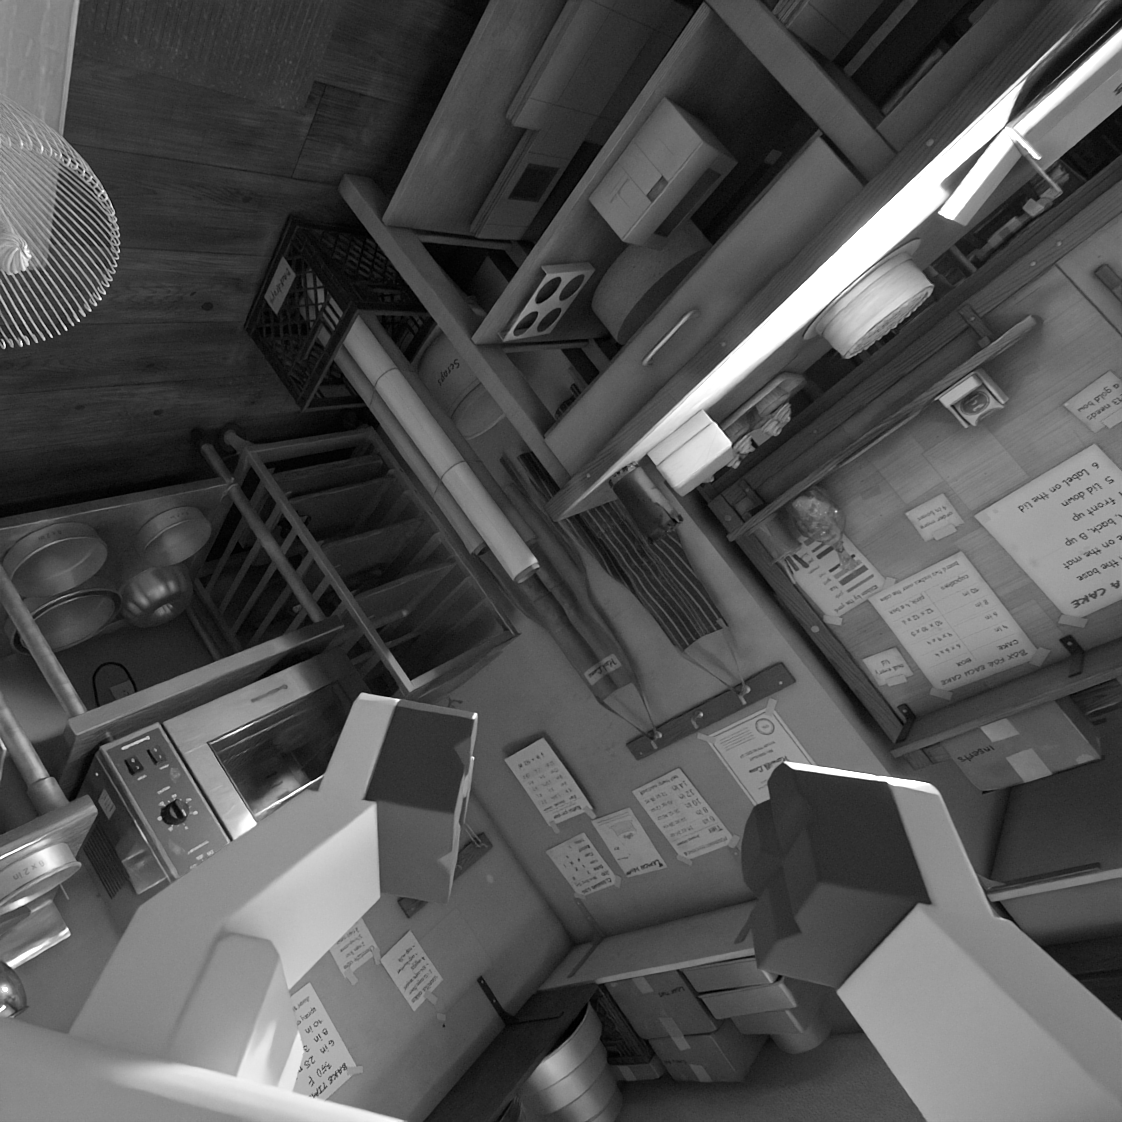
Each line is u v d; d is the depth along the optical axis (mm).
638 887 2336
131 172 1246
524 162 1522
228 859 66
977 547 1477
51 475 1806
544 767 2378
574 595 2090
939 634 1573
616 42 1375
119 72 1098
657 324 1178
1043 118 967
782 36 956
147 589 2075
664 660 1986
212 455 1960
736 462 1638
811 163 970
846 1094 1800
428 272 1497
